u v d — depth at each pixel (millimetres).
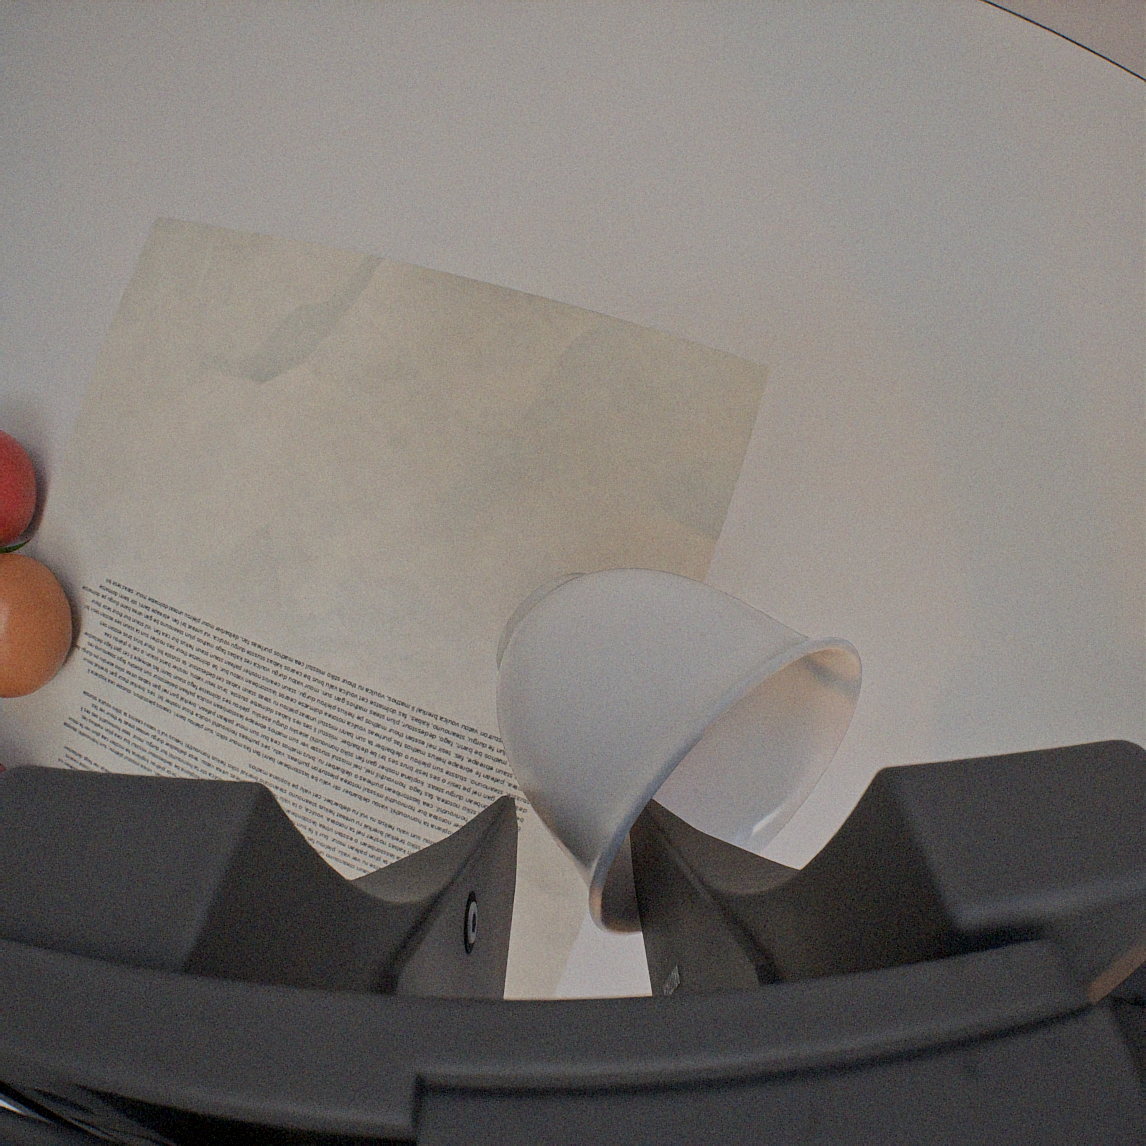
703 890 75
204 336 277
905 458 258
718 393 263
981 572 255
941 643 255
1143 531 250
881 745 256
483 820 115
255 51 281
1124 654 249
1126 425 251
